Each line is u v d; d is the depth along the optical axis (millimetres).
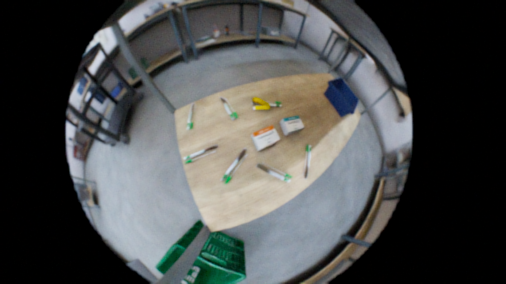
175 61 1159
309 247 265
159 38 773
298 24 1184
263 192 344
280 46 1357
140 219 331
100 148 536
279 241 351
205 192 343
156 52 969
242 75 895
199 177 367
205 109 494
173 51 1020
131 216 308
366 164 478
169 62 1180
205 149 402
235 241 350
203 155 404
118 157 540
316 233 324
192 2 305
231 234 396
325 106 518
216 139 432
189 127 455
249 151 411
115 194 346
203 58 1095
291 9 537
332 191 459
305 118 475
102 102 620
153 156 583
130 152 579
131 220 283
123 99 638
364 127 683
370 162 470
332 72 1159
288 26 1277
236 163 384
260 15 687
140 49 690
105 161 476
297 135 437
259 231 403
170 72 1016
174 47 1105
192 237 248
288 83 583
